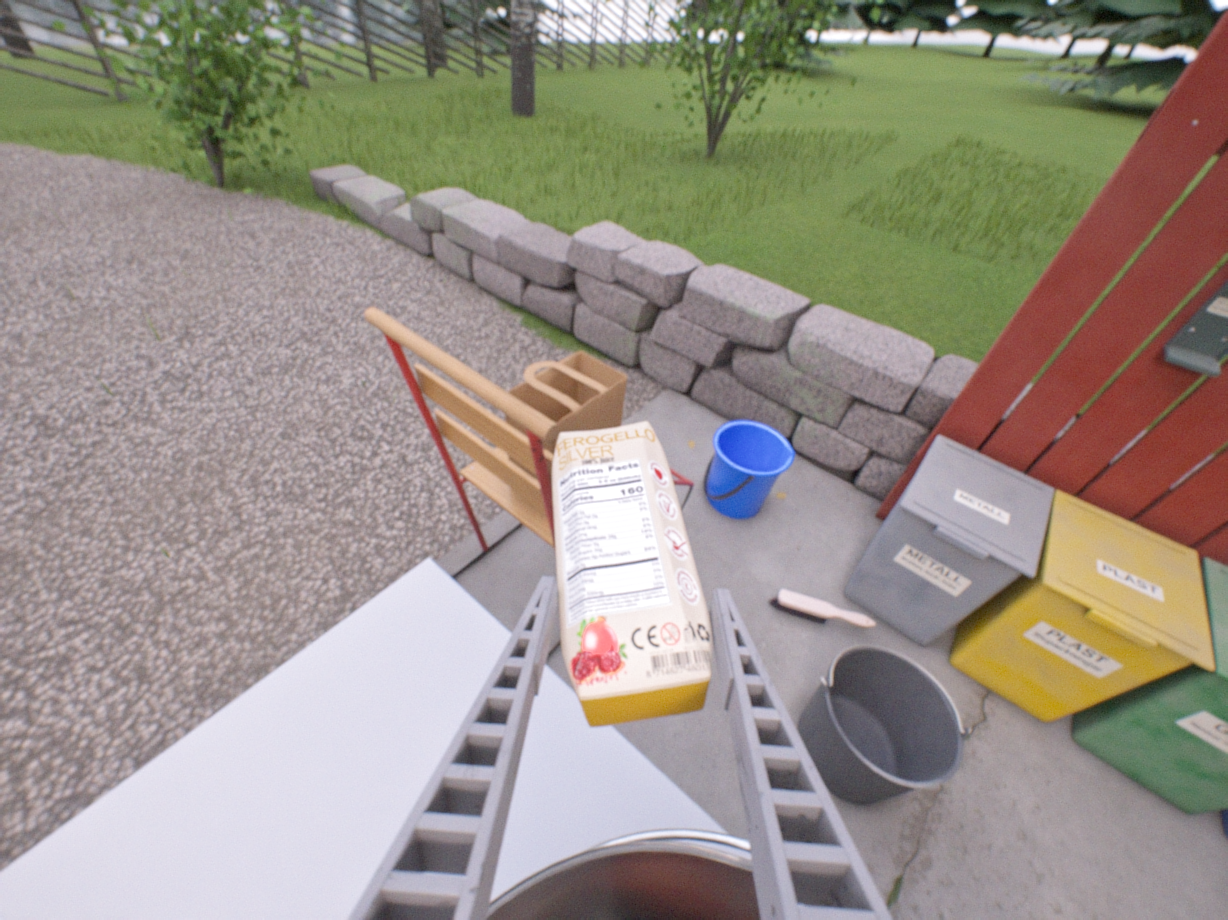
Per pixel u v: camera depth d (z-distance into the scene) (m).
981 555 1.213
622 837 0.328
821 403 1.904
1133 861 1.180
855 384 1.784
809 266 2.328
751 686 0.125
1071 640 1.215
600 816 0.480
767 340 1.918
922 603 1.441
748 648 0.135
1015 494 1.365
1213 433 1.162
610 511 0.175
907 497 1.319
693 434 2.155
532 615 0.144
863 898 0.086
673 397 2.333
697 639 0.144
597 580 0.156
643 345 2.375
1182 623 1.110
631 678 0.139
